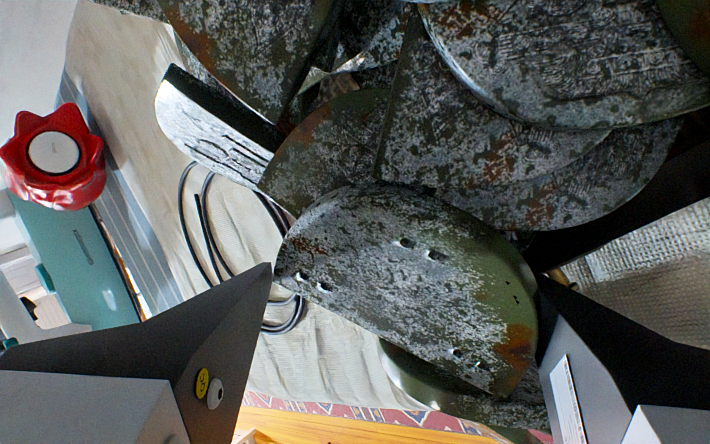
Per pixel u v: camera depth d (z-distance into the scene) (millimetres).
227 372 100
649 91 76
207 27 100
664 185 102
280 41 96
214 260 356
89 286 553
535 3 77
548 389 102
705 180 96
